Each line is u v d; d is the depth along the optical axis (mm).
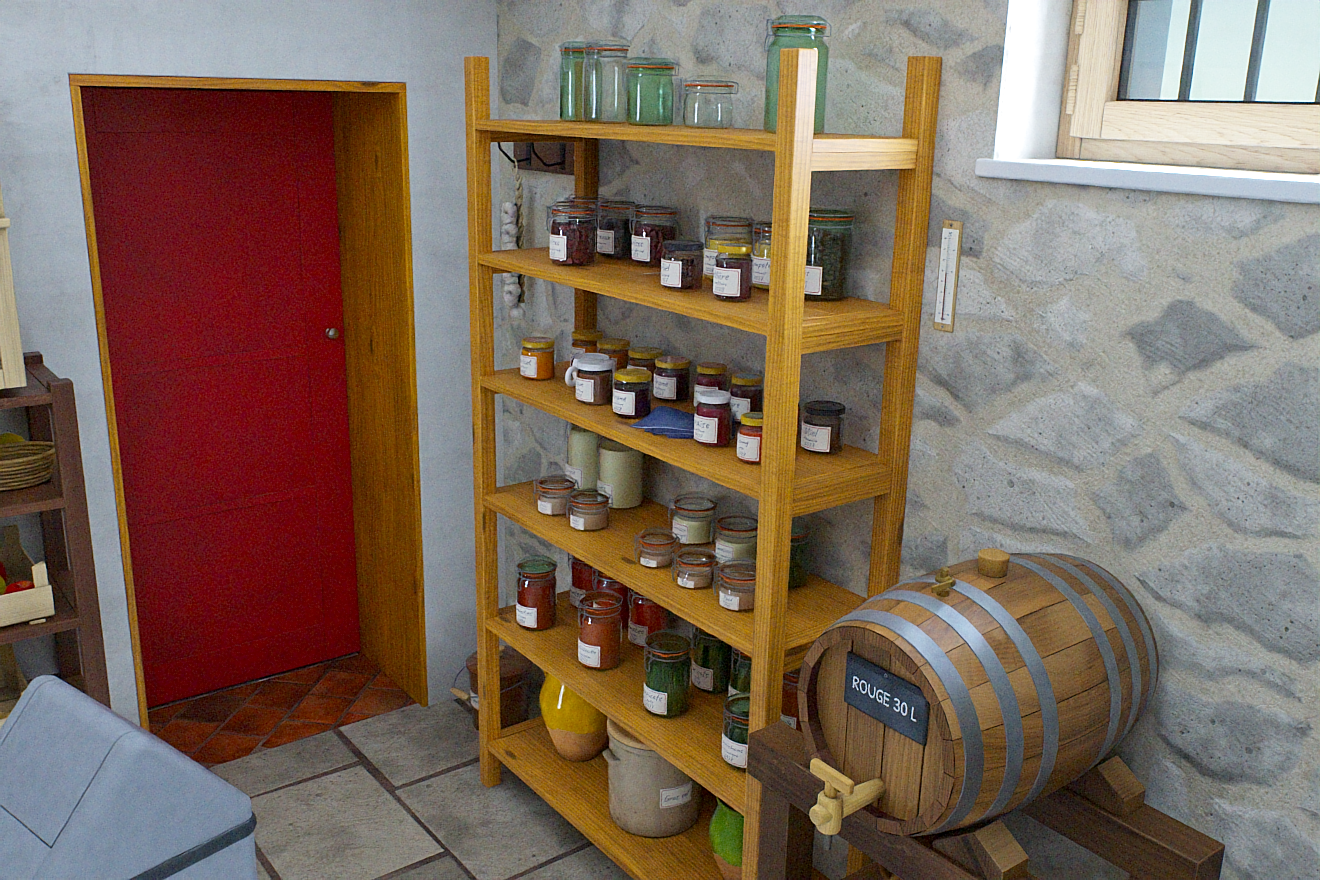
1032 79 2041
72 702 1939
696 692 2734
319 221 3549
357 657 3949
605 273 2563
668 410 2537
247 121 3357
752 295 2323
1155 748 1949
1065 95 2090
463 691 3419
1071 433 1988
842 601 2414
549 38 3063
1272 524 1738
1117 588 1892
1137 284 1852
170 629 3569
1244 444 1753
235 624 3691
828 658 1822
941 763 1666
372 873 2866
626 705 2668
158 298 3327
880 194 2245
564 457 3315
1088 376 1946
